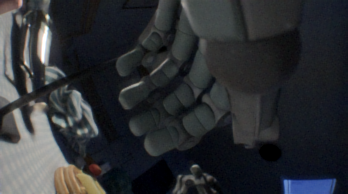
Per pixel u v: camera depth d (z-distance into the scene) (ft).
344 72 3.262
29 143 0.435
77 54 6.118
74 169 0.678
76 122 1.239
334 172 4.251
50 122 1.094
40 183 0.354
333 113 4.055
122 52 9.503
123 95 0.342
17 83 0.509
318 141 4.881
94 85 8.647
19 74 0.577
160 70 0.363
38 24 0.669
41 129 0.717
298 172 6.080
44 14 0.760
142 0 4.808
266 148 7.107
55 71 1.230
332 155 4.324
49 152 0.671
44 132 0.774
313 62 4.230
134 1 4.634
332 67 3.637
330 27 3.137
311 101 4.790
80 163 1.720
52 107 1.158
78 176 0.639
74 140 1.455
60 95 1.210
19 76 0.571
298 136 5.699
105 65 0.525
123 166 8.556
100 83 8.932
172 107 0.342
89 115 1.462
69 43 3.909
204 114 0.281
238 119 0.179
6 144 0.238
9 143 0.260
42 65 0.675
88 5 2.904
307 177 5.652
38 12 0.692
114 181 2.543
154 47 0.358
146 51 0.354
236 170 9.797
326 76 3.957
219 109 0.269
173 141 0.288
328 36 3.347
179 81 10.440
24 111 0.510
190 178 0.917
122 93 0.345
